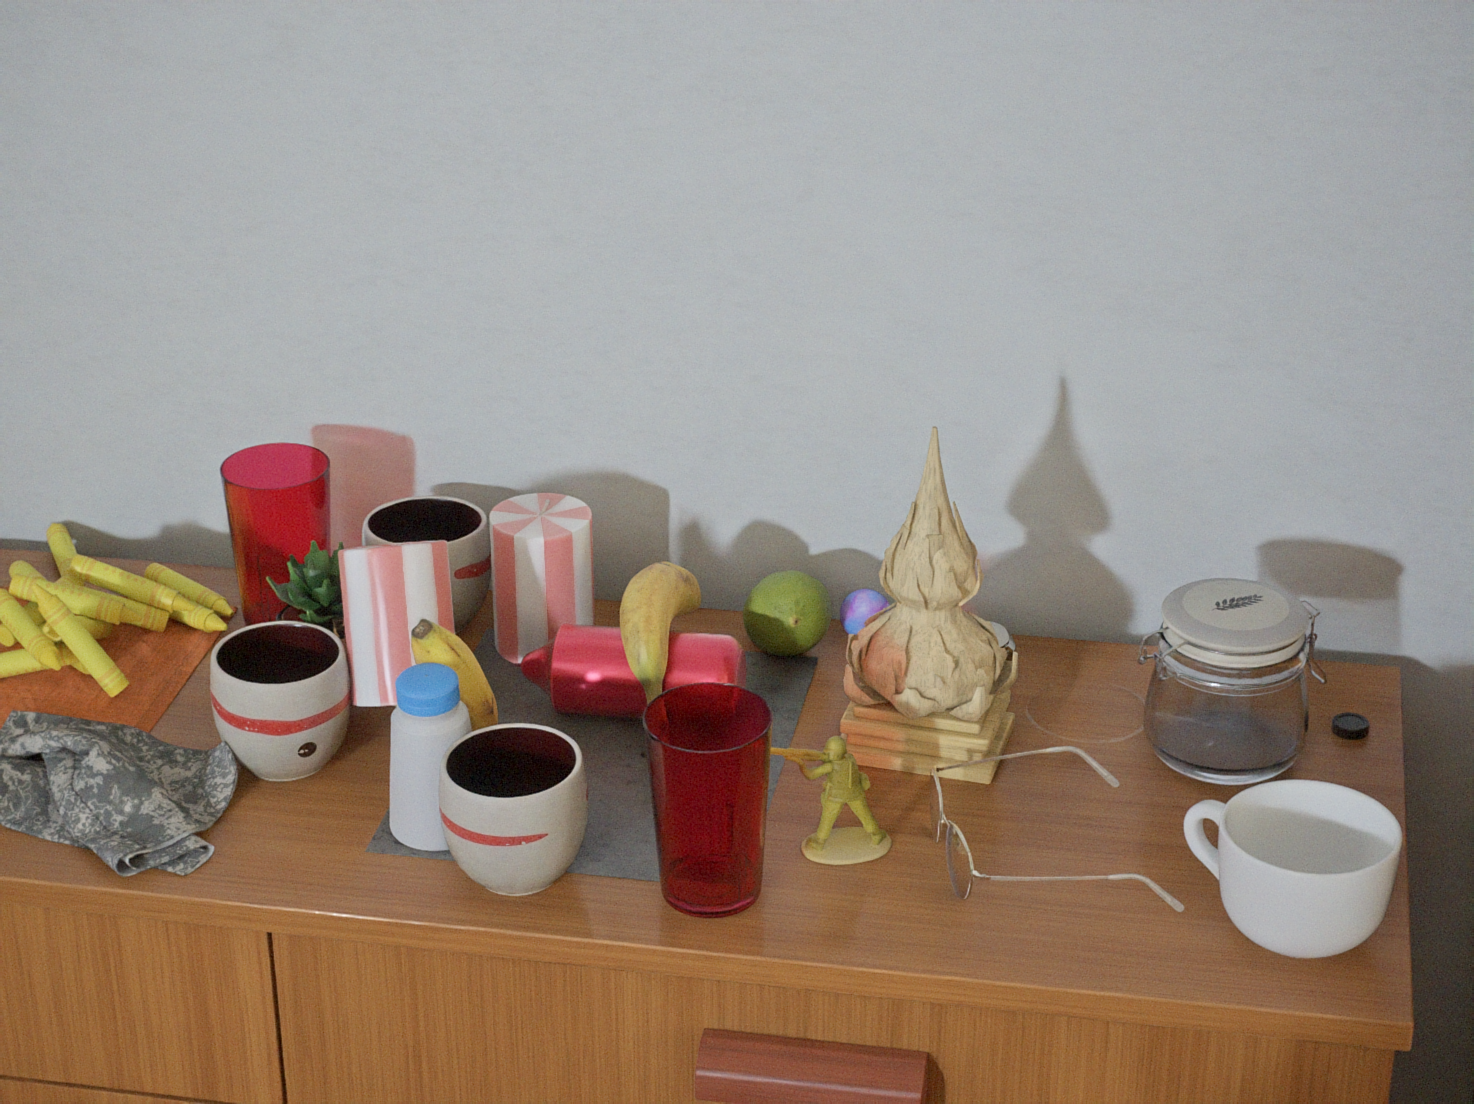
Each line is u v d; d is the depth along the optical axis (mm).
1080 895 1746
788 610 1966
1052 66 1882
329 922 1733
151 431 2127
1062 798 1844
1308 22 1839
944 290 1966
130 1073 1826
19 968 1803
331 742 1850
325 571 1922
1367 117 1860
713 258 1985
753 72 1920
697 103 1937
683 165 1959
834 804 1764
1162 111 1882
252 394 2098
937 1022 1696
